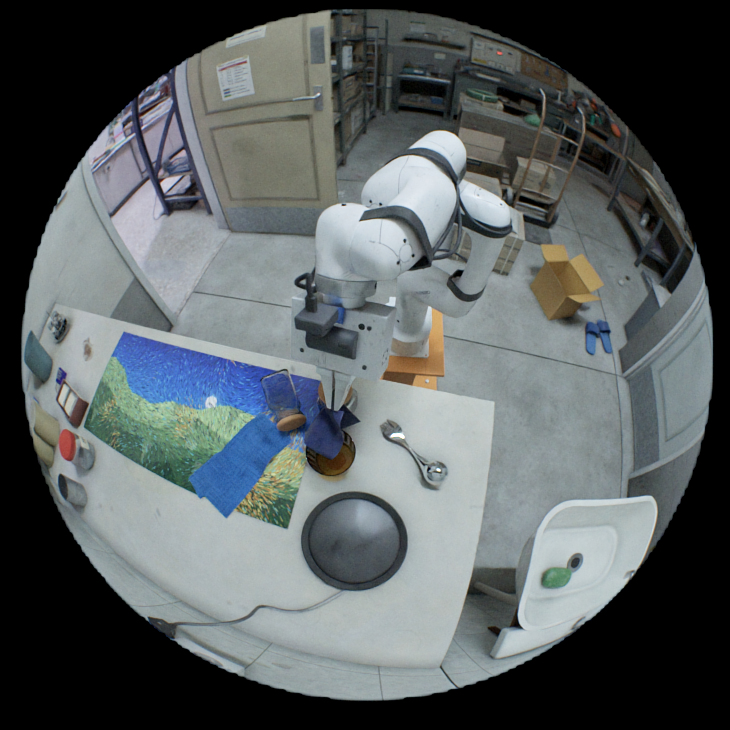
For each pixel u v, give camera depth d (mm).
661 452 1039
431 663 344
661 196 1440
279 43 848
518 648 332
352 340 371
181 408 590
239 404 599
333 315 327
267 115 1284
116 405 584
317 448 483
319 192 1738
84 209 792
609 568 488
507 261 1818
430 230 323
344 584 427
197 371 633
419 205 300
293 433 573
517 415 1463
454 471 541
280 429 544
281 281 1872
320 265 350
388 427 584
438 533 486
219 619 380
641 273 2047
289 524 492
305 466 546
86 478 485
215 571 435
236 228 2080
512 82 2803
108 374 623
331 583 424
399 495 522
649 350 1300
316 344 386
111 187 2240
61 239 702
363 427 583
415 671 321
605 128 2620
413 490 526
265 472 535
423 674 304
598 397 1497
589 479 1273
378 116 3382
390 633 390
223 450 533
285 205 1859
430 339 862
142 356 649
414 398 612
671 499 726
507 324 1730
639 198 2838
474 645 451
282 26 707
